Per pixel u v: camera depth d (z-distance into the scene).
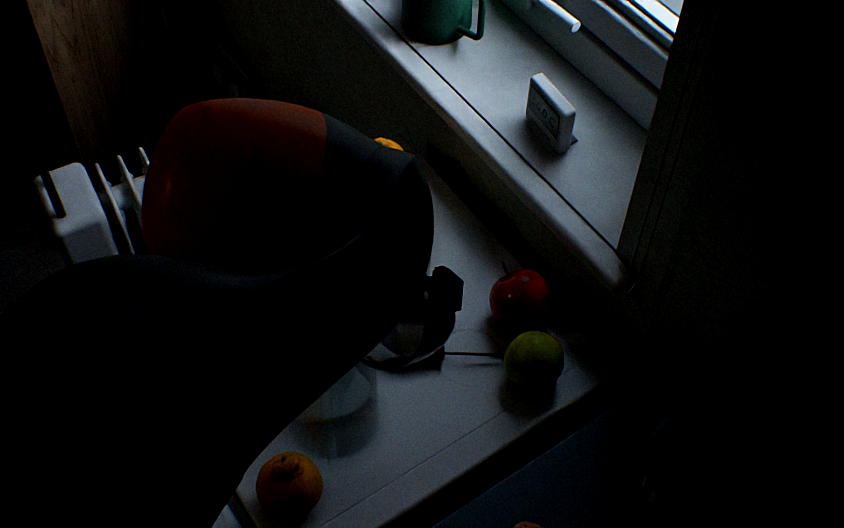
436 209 1.344
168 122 2.228
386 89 1.517
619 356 1.280
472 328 1.230
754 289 0.983
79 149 2.126
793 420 1.024
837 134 0.799
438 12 1.335
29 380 0.386
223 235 0.539
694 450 0.991
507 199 1.346
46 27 1.872
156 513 0.377
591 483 1.088
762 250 0.946
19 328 0.411
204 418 0.421
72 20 1.897
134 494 0.371
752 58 0.842
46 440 0.367
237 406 0.443
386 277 0.533
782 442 1.058
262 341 0.463
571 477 1.092
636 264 1.147
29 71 2.444
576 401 1.174
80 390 0.386
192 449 0.410
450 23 1.354
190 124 0.551
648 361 1.223
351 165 0.562
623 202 1.214
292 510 1.040
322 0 1.569
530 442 1.172
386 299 0.535
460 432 1.144
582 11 1.296
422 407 1.163
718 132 0.923
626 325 1.229
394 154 0.577
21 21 2.222
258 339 0.461
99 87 2.046
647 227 1.094
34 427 0.371
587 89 1.333
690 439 1.000
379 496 1.095
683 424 1.011
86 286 0.434
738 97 0.878
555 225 1.195
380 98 1.552
